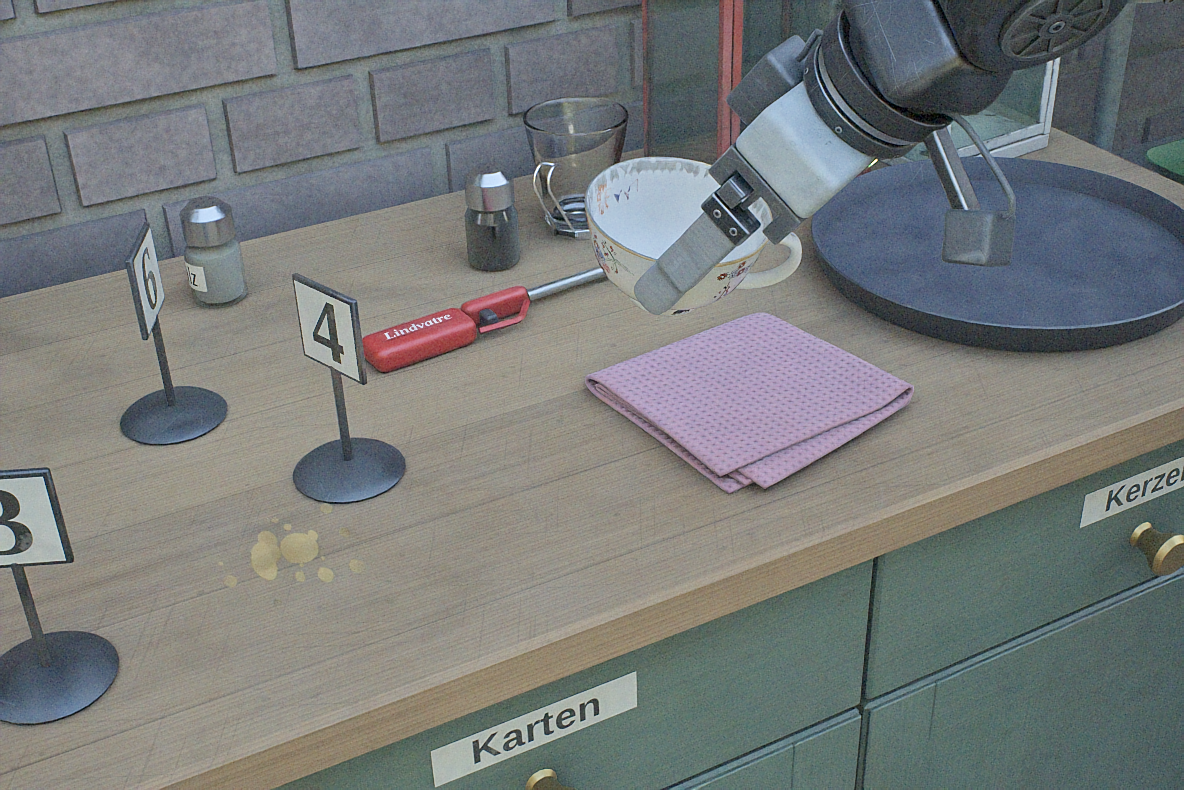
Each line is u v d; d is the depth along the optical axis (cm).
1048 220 116.7
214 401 96.8
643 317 106.4
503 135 130.6
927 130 63.0
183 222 106.3
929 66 59.9
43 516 69.6
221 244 109.3
